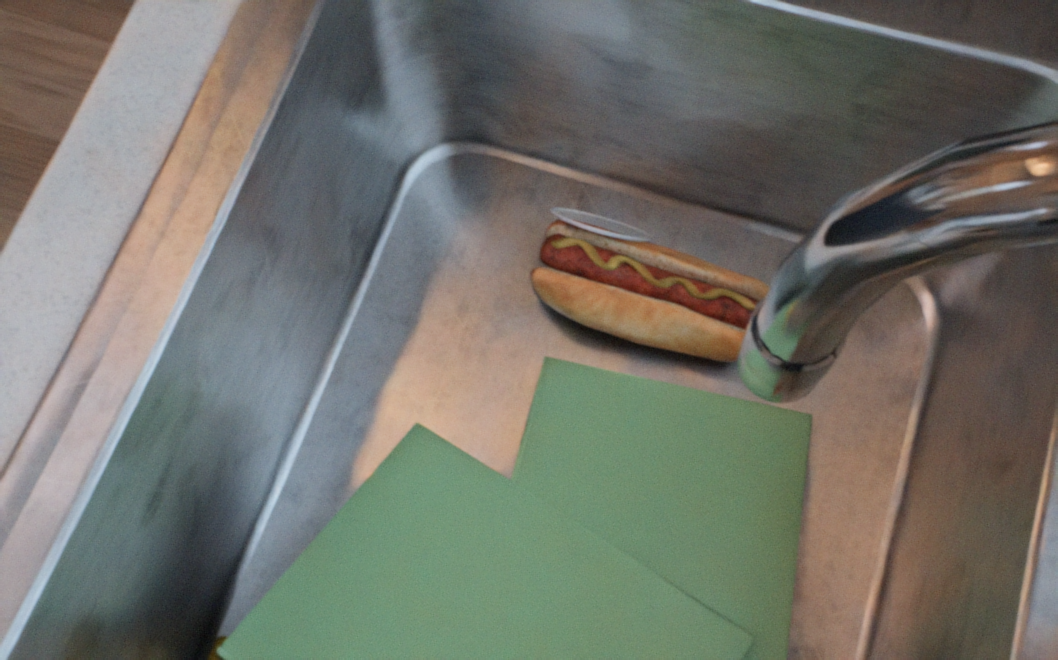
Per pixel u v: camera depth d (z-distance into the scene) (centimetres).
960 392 68.0
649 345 74.5
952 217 23.2
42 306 56.0
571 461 70.9
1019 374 59.6
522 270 78.2
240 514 69.9
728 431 72.5
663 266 74.2
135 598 60.1
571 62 70.4
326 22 62.7
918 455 72.0
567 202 80.0
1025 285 63.3
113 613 58.4
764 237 78.8
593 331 76.6
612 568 66.2
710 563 67.6
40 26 170.5
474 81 75.3
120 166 58.6
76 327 55.7
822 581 70.8
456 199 80.2
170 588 63.7
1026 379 58.4
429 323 77.0
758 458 71.6
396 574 65.4
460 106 78.0
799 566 71.1
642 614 64.7
